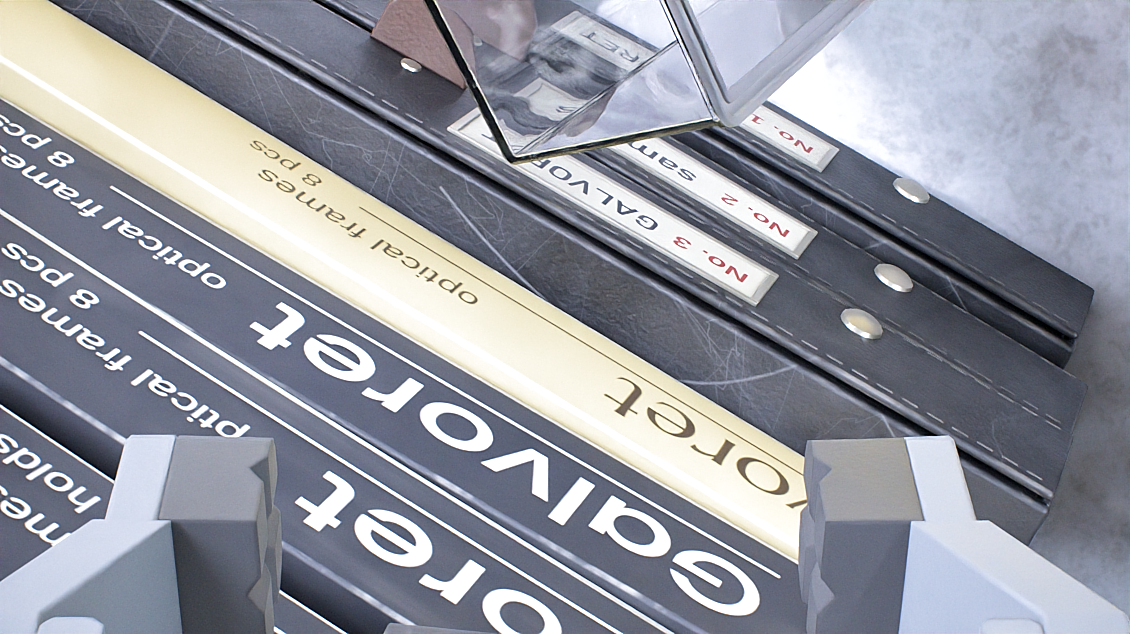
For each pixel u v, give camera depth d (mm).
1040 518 496
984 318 578
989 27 601
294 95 519
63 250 447
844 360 504
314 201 502
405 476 432
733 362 506
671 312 507
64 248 450
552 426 472
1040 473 499
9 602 204
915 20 607
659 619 433
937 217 597
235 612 224
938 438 233
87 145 493
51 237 451
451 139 514
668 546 451
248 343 450
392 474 431
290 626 376
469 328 485
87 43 516
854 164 603
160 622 220
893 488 224
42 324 419
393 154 516
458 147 512
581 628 417
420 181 516
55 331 420
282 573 400
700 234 526
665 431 485
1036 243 616
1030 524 497
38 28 512
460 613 404
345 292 484
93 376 413
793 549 471
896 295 557
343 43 534
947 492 224
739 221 550
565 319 507
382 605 396
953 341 549
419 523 422
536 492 447
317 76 516
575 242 509
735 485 480
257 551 220
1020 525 497
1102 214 608
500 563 423
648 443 478
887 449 231
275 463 235
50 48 506
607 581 434
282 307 466
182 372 428
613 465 469
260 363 445
